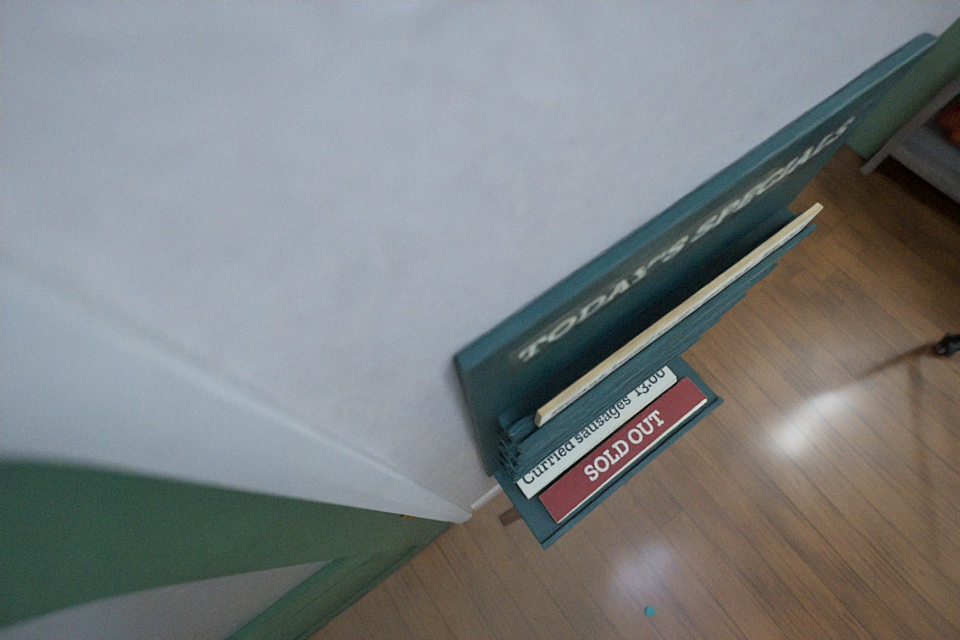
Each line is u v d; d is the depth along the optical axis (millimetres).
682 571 1766
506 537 1814
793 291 2167
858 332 2092
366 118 153
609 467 1084
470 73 165
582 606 1729
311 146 148
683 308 568
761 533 1808
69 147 110
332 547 682
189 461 222
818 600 1726
